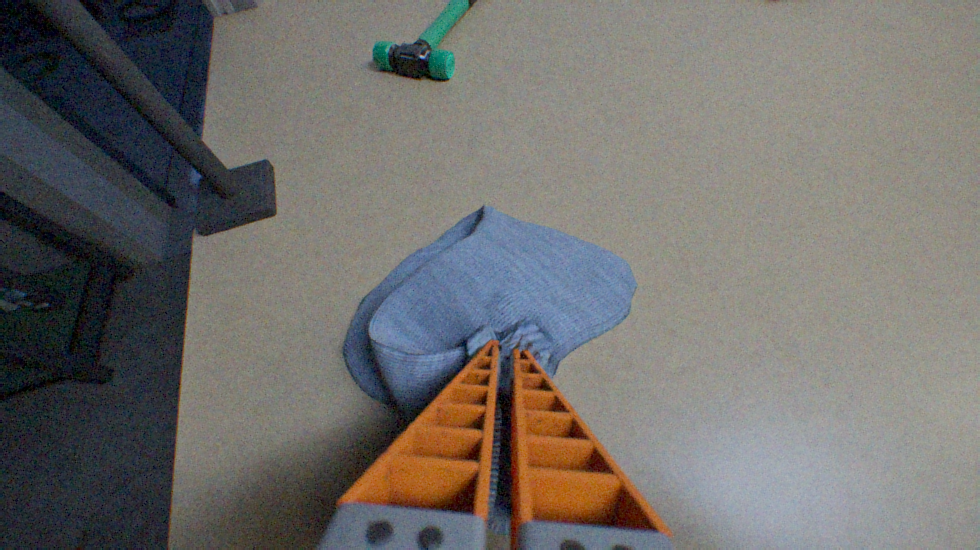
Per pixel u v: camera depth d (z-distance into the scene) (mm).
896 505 180
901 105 324
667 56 381
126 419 1003
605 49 393
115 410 1017
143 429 986
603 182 298
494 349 158
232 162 337
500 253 205
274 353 240
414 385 171
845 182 284
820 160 297
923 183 279
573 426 109
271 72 410
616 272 221
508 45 408
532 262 202
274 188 312
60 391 1054
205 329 252
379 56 379
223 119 371
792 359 219
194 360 241
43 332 996
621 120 335
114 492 912
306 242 285
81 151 1075
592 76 371
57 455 964
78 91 1863
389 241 281
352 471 203
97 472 938
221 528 192
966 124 308
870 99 330
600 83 364
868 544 173
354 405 221
